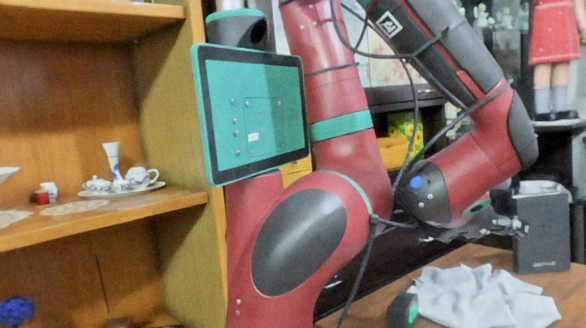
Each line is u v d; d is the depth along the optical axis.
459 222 0.683
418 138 1.534
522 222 0.776
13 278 1.025
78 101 1.095
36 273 1.054
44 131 1.050
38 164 1.045
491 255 1.355
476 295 1.058
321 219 0.535
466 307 0.998
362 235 0.584
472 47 0.559
